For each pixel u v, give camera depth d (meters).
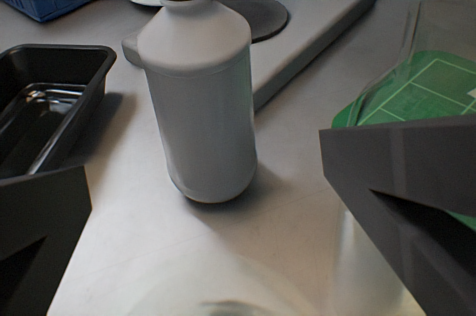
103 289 0.245
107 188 0.309
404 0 0.492
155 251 0.261
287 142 0.324
